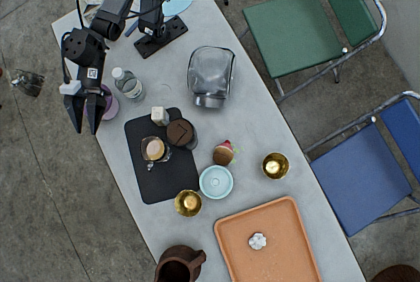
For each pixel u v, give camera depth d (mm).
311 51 1329
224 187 970
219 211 1027
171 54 1093
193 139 882
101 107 771
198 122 1061
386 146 1267
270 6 1362
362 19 1070
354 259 983
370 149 1270
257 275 993
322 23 1340
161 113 965
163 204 1039
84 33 647
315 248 996
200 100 963
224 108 1062
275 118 1049
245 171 1036
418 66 1560
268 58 1336
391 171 1254
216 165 1043
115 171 1059
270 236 1005
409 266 1596
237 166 1039
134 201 1045
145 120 1069
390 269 1597
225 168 1020
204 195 1035
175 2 1112
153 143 974
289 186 1023
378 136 1274
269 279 990
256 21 1357
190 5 1110
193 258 917
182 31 1089
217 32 1093
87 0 873
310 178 1021
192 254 928
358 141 1276
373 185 1253
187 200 1020
